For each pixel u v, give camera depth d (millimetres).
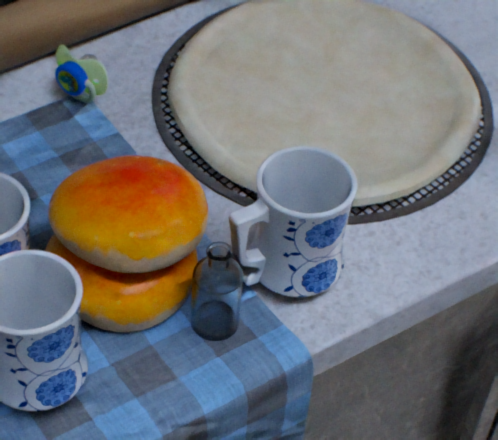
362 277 1054
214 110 1169
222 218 1092
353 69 1213
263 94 1186
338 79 1203
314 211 1037
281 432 1050
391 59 1224
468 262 1068
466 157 1147
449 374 1353
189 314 1021
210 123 1157
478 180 1132
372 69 1214
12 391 925
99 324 995
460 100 1178
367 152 1140
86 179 975
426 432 1433
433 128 1162
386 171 1124
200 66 1207
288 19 1258
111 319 985
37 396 925
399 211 1100
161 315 993
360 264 1063
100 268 986
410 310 1046
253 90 1189
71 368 926
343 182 988
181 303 1006
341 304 1035
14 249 941
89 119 1166
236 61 1215
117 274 982
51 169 1123
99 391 970
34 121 1162
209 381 977
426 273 1059
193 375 982
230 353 996
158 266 957
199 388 973
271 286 1016
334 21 1258
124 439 942
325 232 965
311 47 1232
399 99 1187
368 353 1208
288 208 1038
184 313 1022
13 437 941
